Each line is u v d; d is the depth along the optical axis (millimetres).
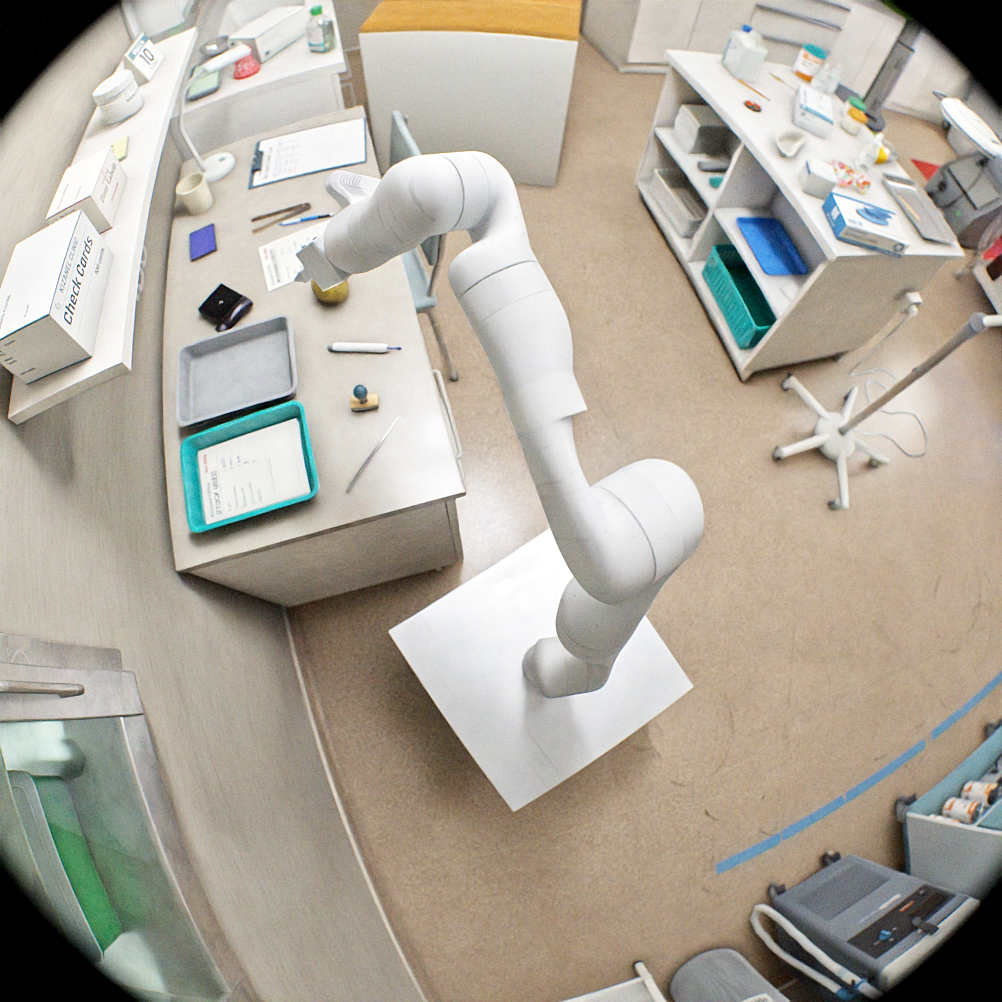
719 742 1553
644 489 417
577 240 2064
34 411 494
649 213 2138
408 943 1315
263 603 1391
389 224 420
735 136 1635
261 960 609
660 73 2547
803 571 1722
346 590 1558
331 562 1200
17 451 506
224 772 840
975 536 1795
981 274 2021
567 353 410
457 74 1604
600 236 2077
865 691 1604
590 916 1371
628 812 1483
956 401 1984
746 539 1745
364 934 1085
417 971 1274
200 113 1148
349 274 559
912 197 1271
